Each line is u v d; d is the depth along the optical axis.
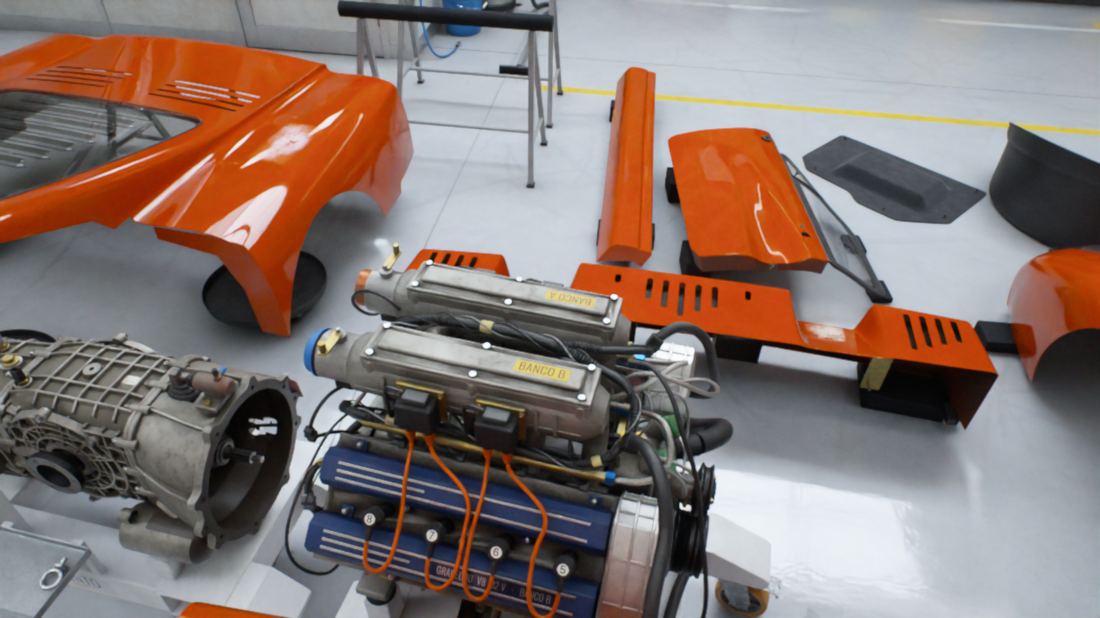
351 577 1.879
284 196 2.323
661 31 4.978
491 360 1.101
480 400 1.087
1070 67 4.646
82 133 3.678
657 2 5.445
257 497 1.626
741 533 1.707
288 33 4.488
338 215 3.161
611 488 1.250
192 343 2.530
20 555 1.459
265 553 1.656
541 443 1.211
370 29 4.396
